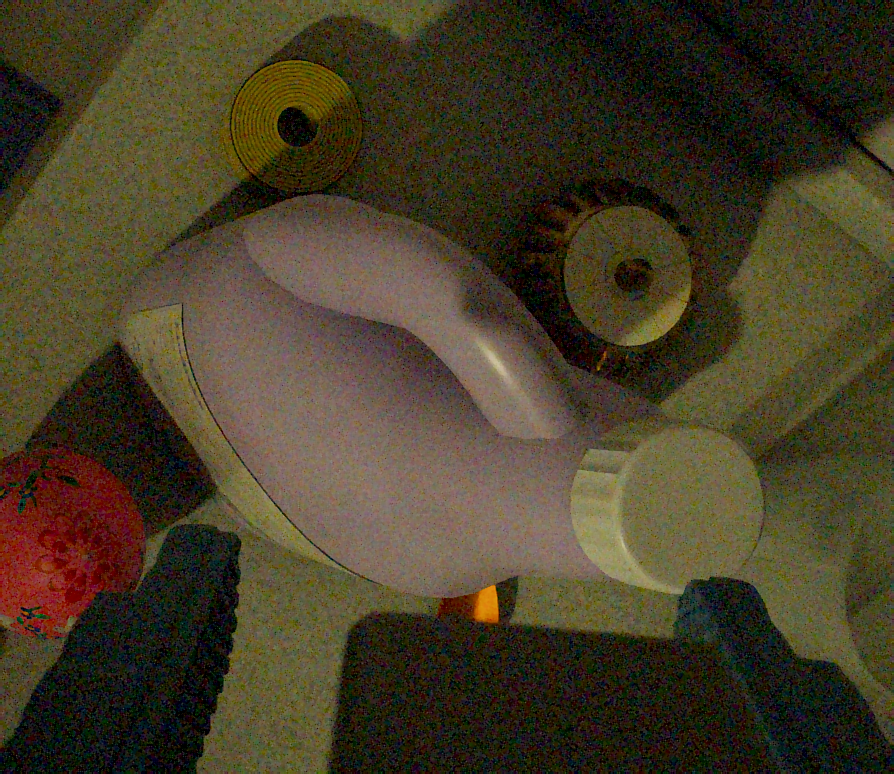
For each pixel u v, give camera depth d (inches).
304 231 14.85
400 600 22.70
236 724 21.76
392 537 15.76
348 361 15.35
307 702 22.16
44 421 20.80
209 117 21.69
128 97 21.25
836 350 25.52
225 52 21.77
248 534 21.87
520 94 23.46
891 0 19.99
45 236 20.82
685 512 12.45
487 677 4.88
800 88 23.46
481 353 13.09
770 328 25.05
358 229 13.92
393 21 22.72
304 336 15.63
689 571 12.46
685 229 23.35
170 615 8.65
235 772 21.74
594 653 5.20
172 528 10.37
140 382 20.21
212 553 9.91
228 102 21.58
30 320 20.74
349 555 16.76
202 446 18.86
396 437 14.82
